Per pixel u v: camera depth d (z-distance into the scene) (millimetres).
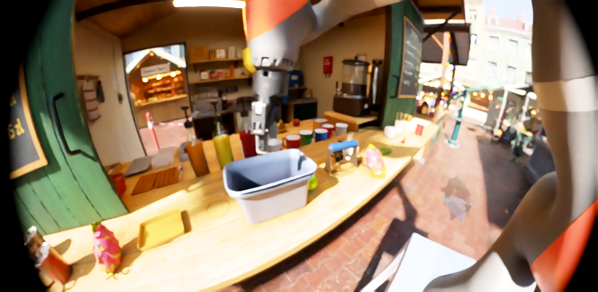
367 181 523
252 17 206
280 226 352
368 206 1564
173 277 182
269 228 345
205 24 1676
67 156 123
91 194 186
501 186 1448
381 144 827
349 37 1872
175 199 390
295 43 249
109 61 813
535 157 1440
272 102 296
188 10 1423
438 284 215
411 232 1176
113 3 375
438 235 1068
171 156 722
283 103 2388
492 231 861
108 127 876
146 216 300
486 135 4188
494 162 2190
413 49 1002
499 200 1207
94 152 188
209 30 1753
